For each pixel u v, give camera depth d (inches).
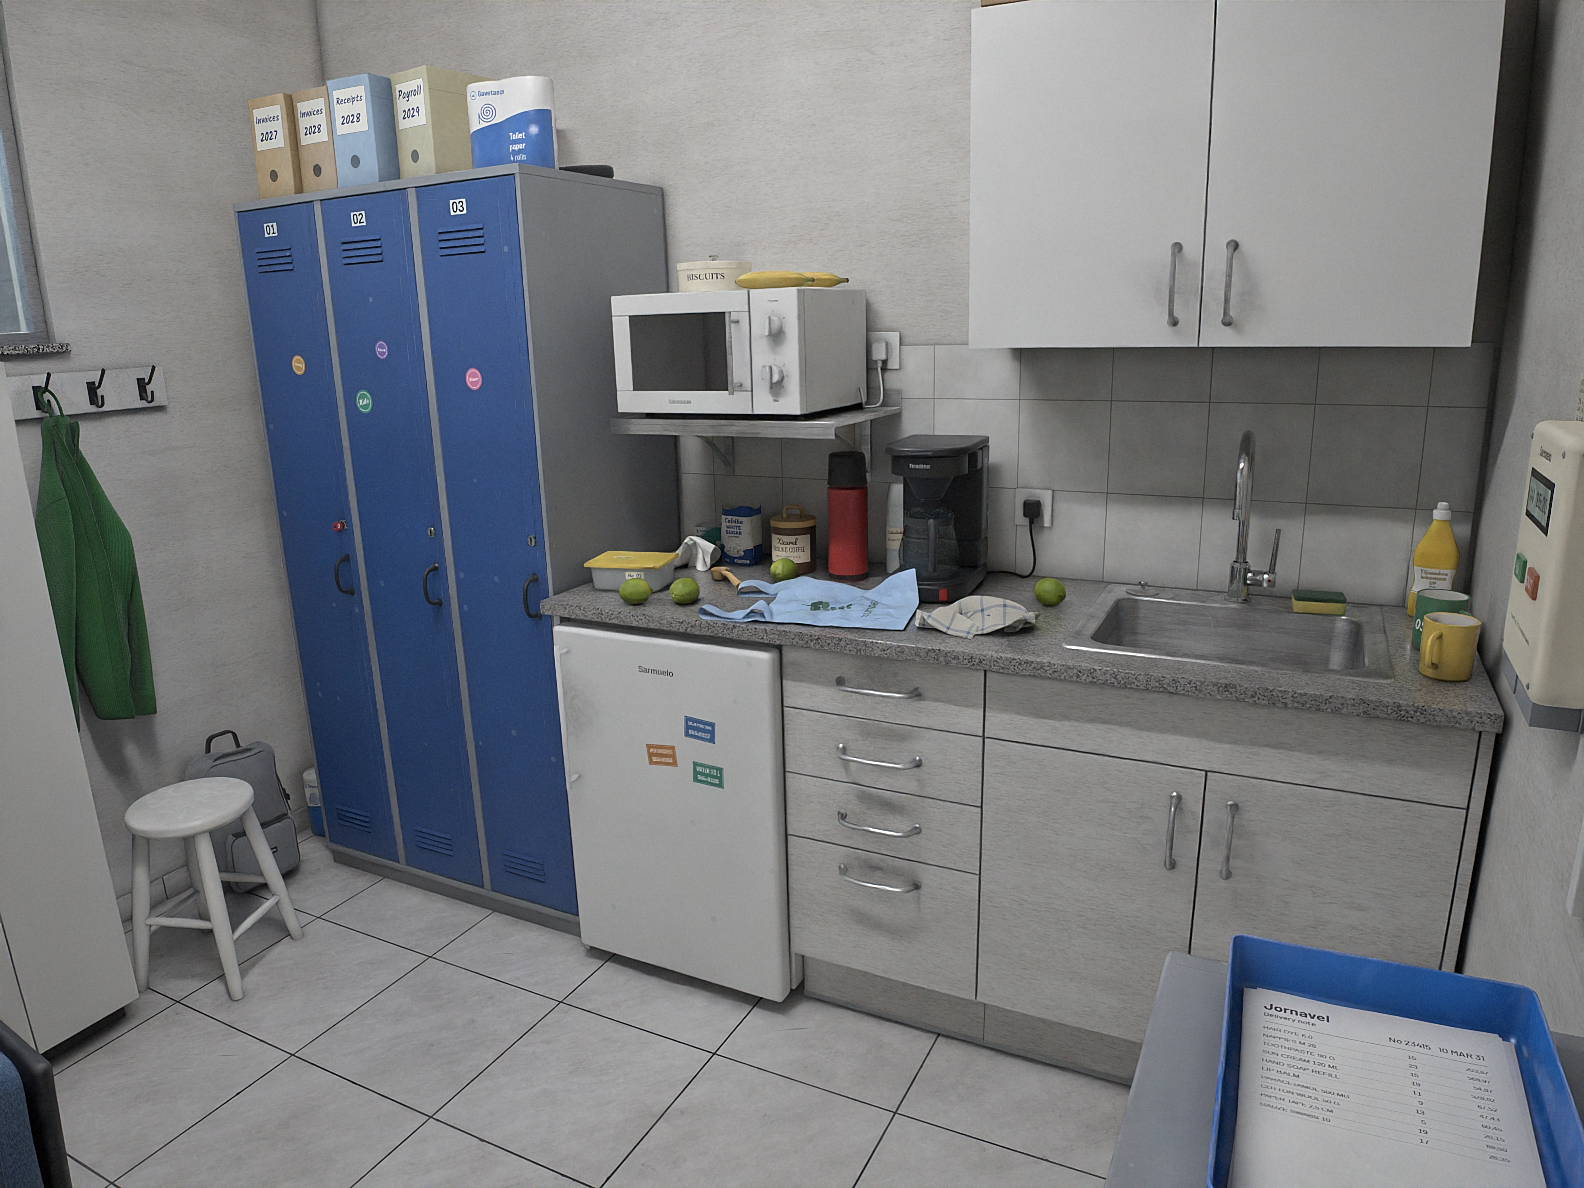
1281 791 67.24
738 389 86.37
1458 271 64.57
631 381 90.99
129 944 102.39
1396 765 63.62
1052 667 70.77
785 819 87.20
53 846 82.26
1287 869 68.24
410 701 104.91
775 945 87.76
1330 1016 35.86
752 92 95.57
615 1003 92.32
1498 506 69.82
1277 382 81.27
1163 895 72.64
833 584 88.45
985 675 75.23
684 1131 77.09
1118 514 89.44
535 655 95.48
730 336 83.73
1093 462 89.36
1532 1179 28.40
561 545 93.15
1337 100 65.31
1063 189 74.33
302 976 96.97
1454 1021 35.23
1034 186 75.19
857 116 91.69
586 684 90.33
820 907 86.58
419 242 90.15
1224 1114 31.88
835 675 80.54
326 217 94.50
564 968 97.63
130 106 99.40
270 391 103.58
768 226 98.09
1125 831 72.81
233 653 115.84
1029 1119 77.15
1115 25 70.14
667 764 88.31
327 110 94.84
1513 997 34.29
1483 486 76.67
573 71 103.56
